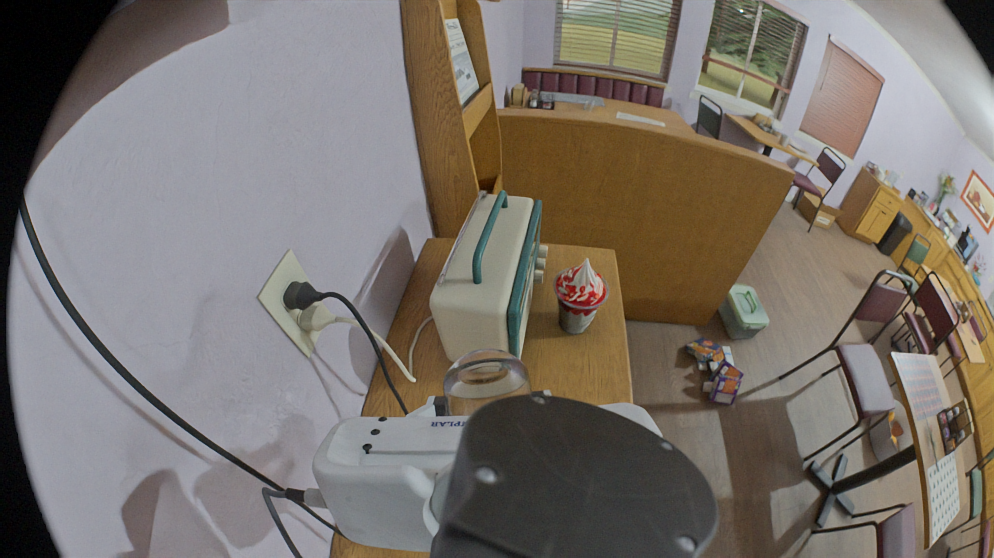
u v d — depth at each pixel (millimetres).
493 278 426
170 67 65
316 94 258
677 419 1330
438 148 593
